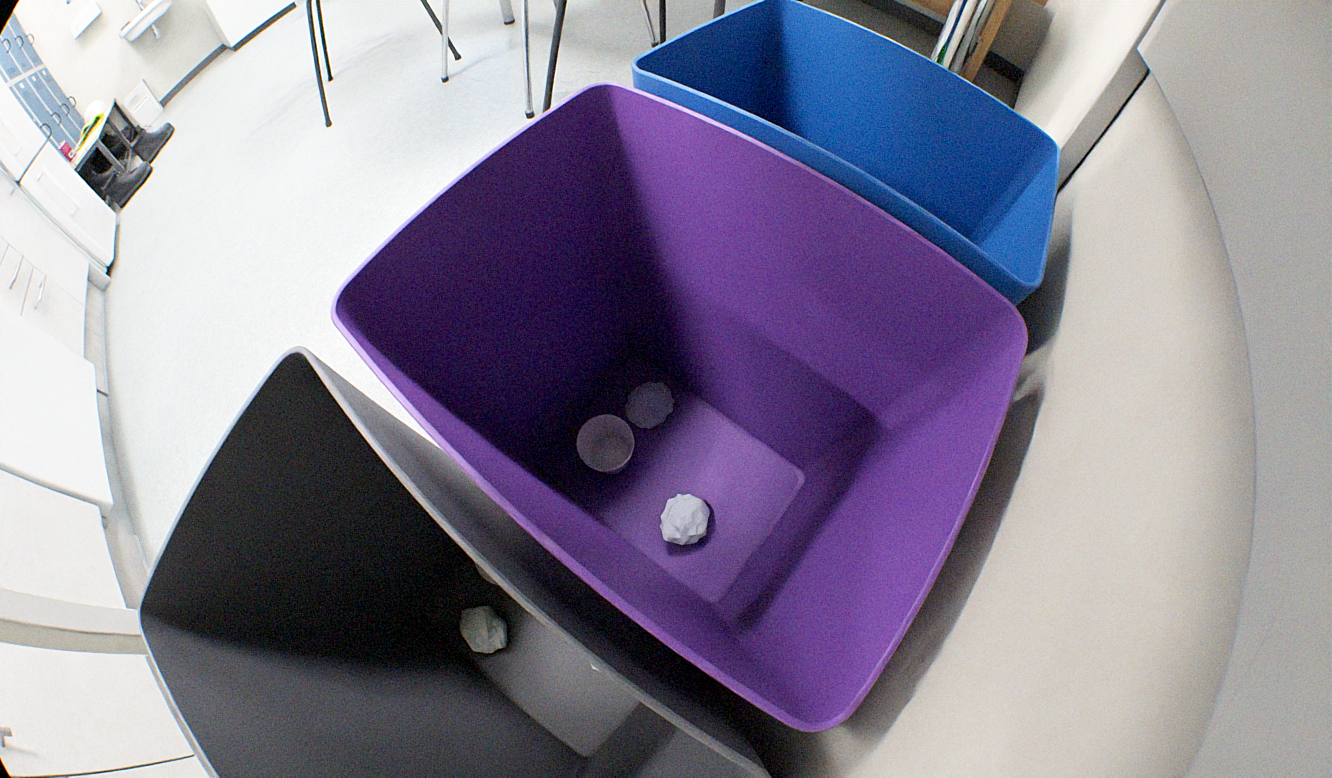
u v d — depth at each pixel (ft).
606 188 1.199
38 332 1.113
